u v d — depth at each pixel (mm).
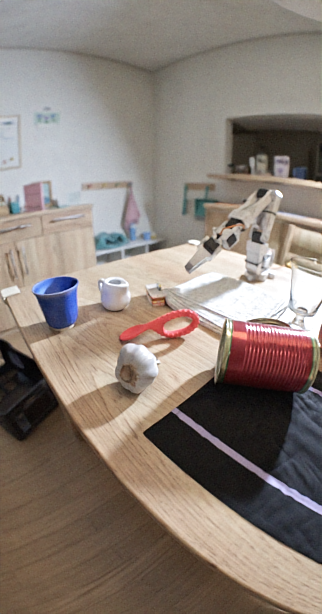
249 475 176
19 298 532
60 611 217
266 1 406
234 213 511
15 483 644
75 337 391
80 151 1712
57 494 638
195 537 128
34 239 1417
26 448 800
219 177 1517
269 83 1060
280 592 61
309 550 90
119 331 408
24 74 1061
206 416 247
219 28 844
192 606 267
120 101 1695
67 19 690
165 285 586
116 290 448
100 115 1656
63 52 1118
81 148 1704
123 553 458
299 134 2709
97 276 650
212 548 116
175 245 2440
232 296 492
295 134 2760
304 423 220
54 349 360
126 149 1981
